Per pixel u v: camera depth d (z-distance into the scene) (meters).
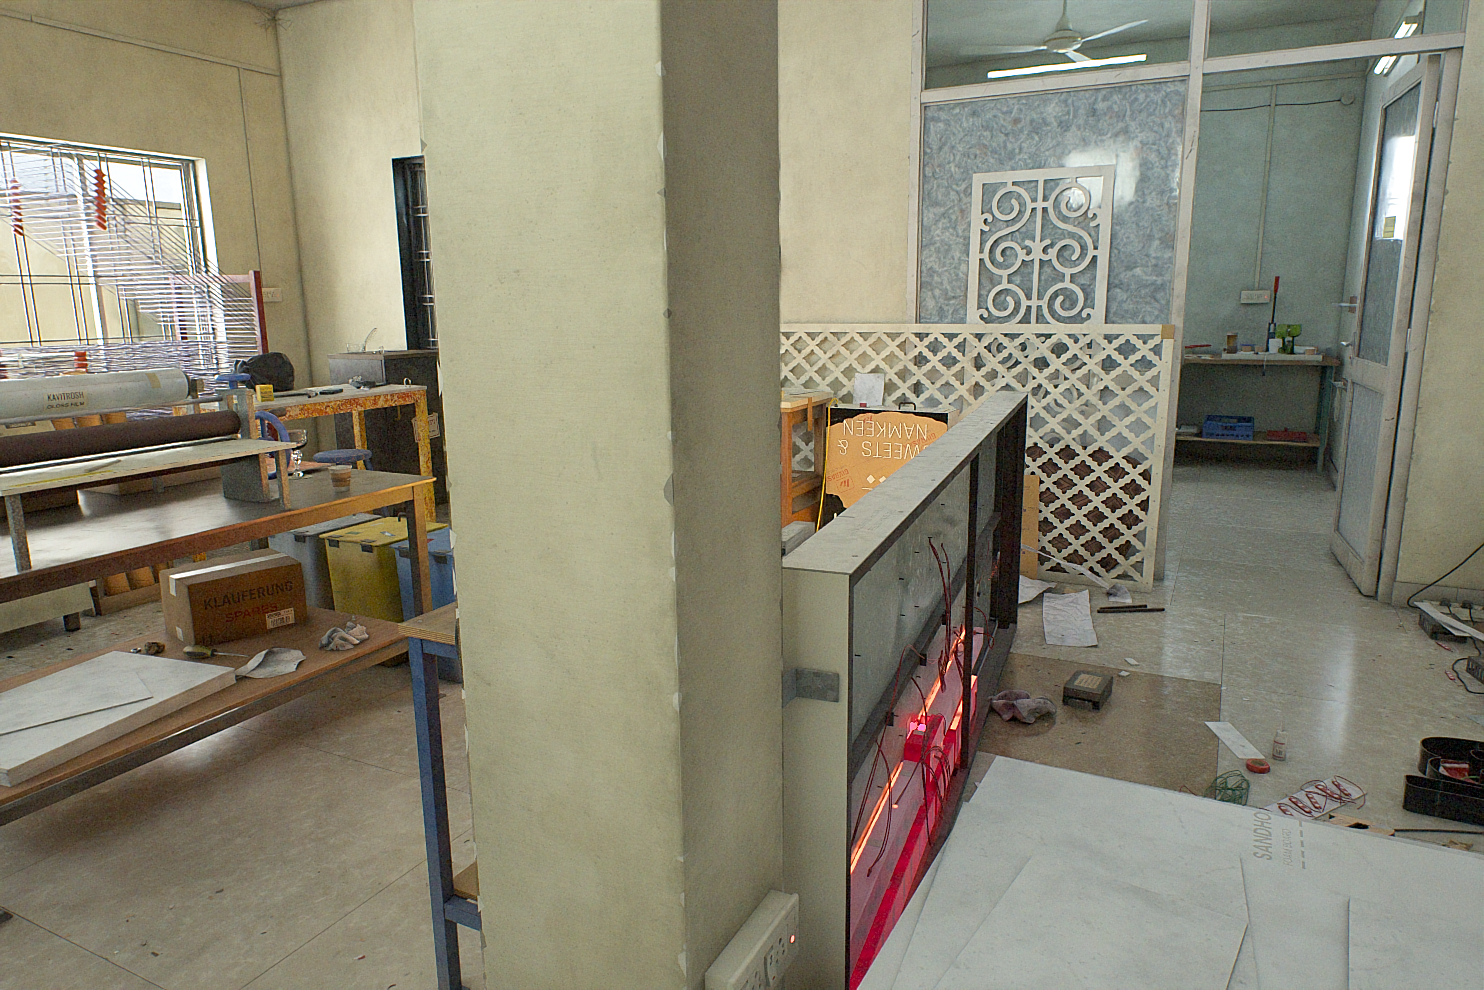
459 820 2.352
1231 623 3.667
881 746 1.967
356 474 3.005
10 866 2.184
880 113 4.428
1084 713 2.902
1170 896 1.306
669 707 1.003
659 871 1.050
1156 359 4.000
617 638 1.018
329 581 3.463
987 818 1.506
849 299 4.659
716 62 0.963
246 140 5.928
